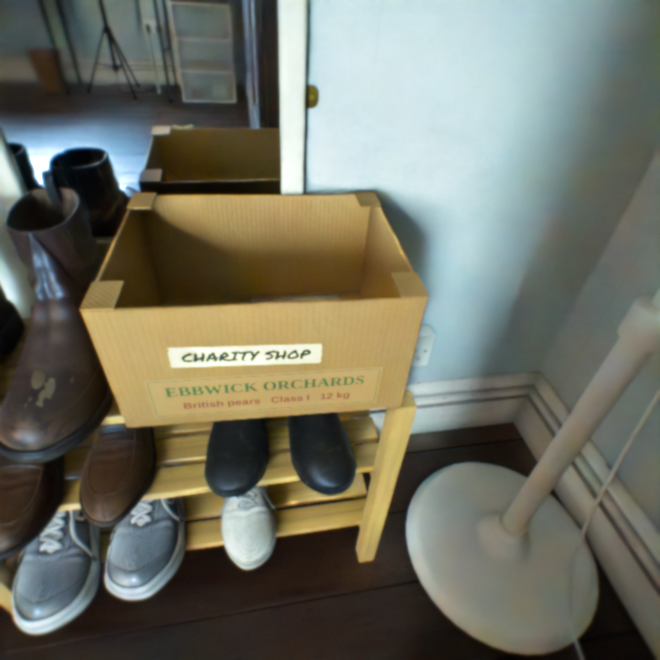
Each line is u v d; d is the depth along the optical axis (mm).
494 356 985
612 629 793
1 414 459
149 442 673
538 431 1037
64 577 659
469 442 1087
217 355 453
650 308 491
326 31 531
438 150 652
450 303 857
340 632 767
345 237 667
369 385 517
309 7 513
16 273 663
